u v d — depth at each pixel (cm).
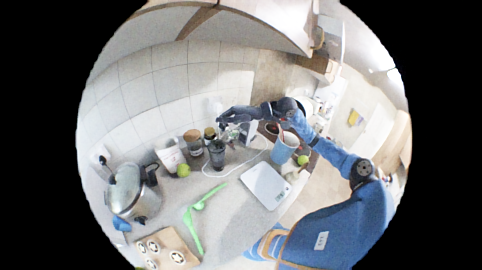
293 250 19.3
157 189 29.0
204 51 30.6
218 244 23.4
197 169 46.2
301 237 22.7
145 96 25.3
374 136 118.9
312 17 11.4
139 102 24.4
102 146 12.8
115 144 20.5
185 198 34.6
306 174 51.6
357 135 178.4
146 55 15.6
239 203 37.6
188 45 24.5
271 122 88.4
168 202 30.8
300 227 28.6
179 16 5.3
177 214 28.4
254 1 5.5
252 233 28.4
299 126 35.3
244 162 53.6
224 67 42.1
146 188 21.7
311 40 20.7
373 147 126.8
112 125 16.8
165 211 27.4
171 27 8.3
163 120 37.4
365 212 7.1
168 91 31.9
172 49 21.5
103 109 10.0
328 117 120.3
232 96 57.7
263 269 46.5
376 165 72.0
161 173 39.5
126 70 12.5
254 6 6.6
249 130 53.6
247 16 8.8
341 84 121.2
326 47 29.5
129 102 20.5
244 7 6.4
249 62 48.5
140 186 19.3
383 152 59.2
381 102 73.9
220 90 49.8
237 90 57.2
